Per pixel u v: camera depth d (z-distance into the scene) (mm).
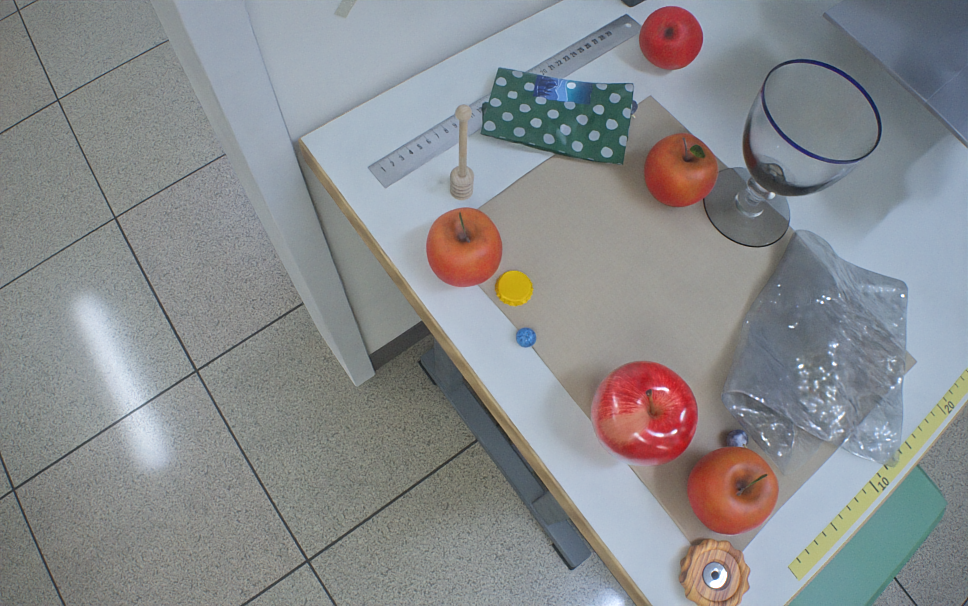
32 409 1214
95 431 1203
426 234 538
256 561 1119
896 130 603
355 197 551
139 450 1192
